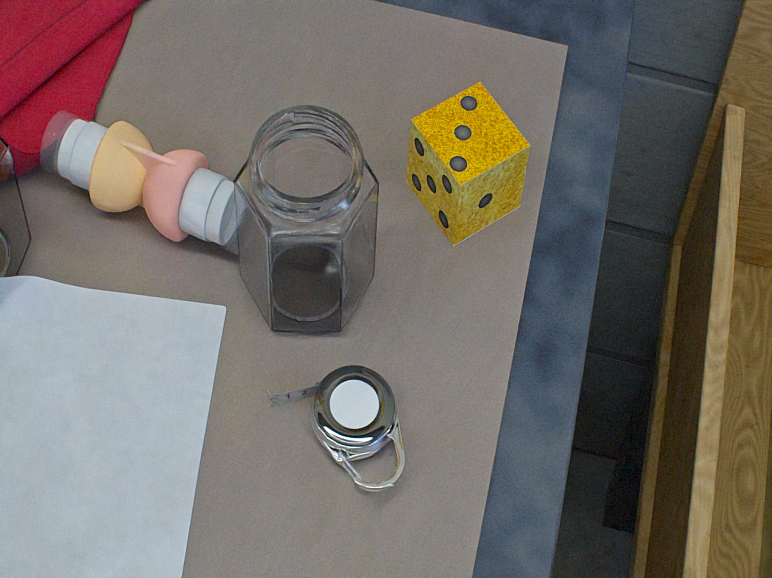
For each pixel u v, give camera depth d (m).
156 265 0.787
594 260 0.809
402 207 0.817
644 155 1.307
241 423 0.737
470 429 0.742
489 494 0.727
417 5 0.910
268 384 0.751
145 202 0.774
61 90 0.850
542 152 0.845
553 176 0.840
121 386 0.745
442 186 0.784
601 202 0.831
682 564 0.957
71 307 0.769
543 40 0.894
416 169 0.807
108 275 0.782
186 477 0.718
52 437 0.726
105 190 0.773
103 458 0.721
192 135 0.838
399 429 0.728
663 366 1.262
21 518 0.701
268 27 0.888
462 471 0.729
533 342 0.777
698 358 1.076
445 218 0.798
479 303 0.785
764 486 1.202
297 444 0.732
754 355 1.273
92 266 0.785
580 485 1.704
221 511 0.710
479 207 0.792
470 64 0.879
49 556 0.691
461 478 0.727
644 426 1.490
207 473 0.721
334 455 0.718
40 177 0.817
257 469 0.724
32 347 0.754
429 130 0.782
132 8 0.883
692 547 0.958
